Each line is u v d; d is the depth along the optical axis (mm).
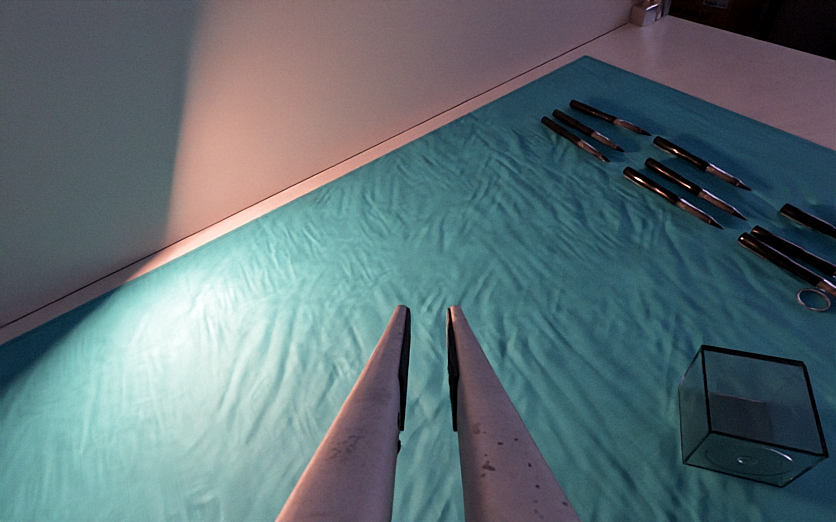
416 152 791
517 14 831
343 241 668
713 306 509
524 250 605
